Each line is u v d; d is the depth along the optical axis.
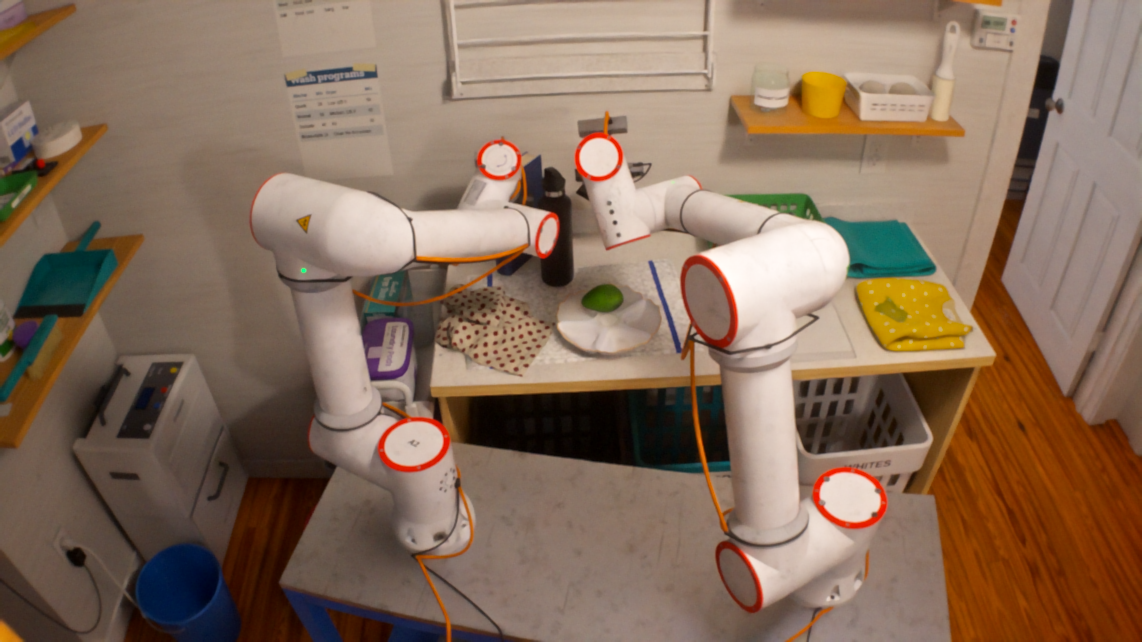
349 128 1.696
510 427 2.310
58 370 1.424
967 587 1.977
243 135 1.692
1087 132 2.334
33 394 1.351
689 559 1.250
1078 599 1.876
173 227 1.838
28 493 1.583
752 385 0.926
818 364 1.476
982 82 1.635
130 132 1.663
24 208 1.312
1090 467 2.270
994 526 2.136
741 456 0.975
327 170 1.760
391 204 1.007
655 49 1.603
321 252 0.973
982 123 1.704
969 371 1.553
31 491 1.597
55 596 1.626
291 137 1.703
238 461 2.307
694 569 1.233
